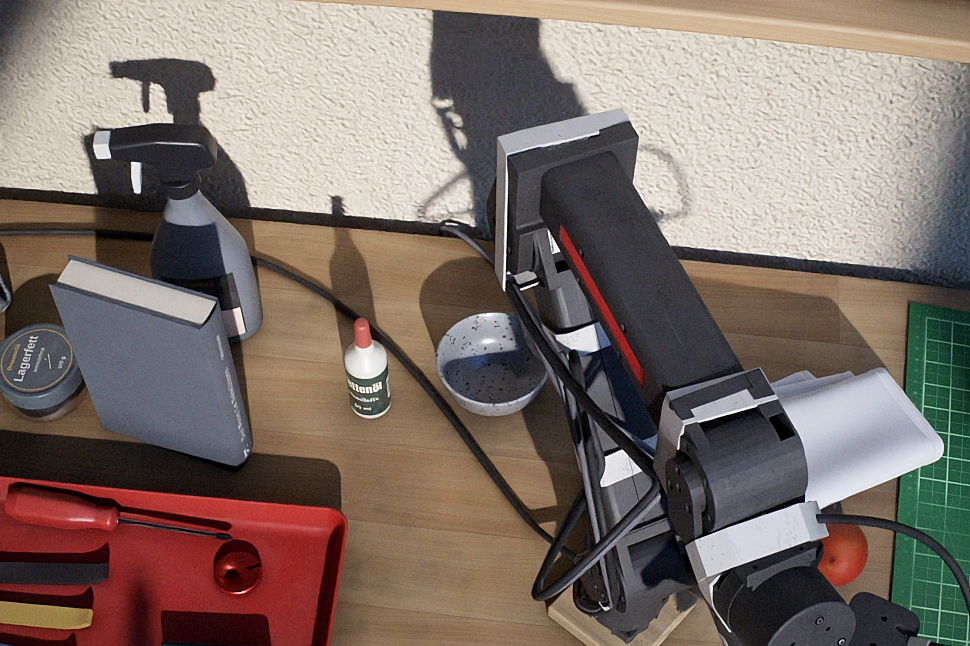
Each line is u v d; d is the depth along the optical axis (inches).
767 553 32.92
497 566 48.25
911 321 53.95
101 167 57.38
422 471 50.41
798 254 56.42
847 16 38.49
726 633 36.02
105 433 51.31
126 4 50.22
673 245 56.95
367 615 47.20
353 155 55.15
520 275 41.17
